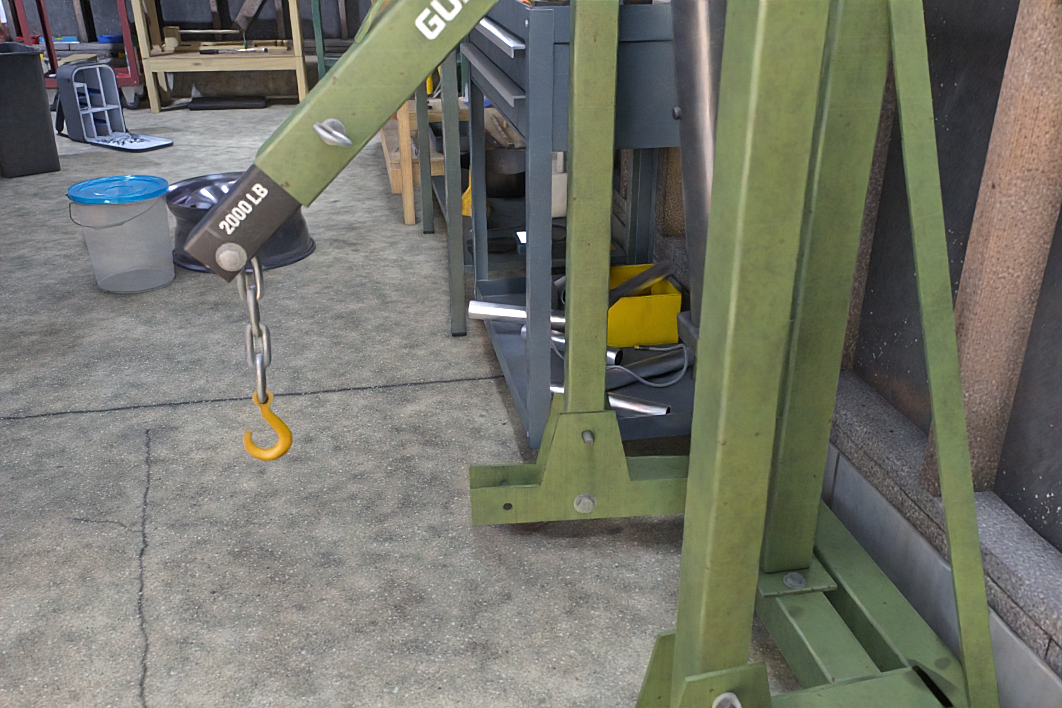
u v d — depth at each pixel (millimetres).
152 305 2749
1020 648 1203
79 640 1482
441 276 2971
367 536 1722
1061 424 1225
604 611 1535
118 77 5601
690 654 999
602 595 1571
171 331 2577
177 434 2064
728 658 991
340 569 1635
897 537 1460
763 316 825
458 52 5991
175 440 2041
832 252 1136
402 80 960
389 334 2557
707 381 877
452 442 2029
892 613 1271
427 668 1420
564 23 1427
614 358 2024
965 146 1366
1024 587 1186
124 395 2233
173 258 3094
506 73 1713
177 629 1502
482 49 1947
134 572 1632
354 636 1484
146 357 2425
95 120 4775
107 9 6128
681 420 1767
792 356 1189
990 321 1247
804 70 740
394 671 1415
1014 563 1217
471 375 2327
